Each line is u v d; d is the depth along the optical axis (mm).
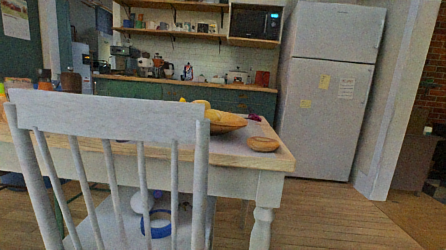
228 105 2162
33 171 427
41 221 466
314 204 1699
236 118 713
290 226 1399
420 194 2030
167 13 2545
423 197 1970
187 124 378
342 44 1815
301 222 1451
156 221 672
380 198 1831
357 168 2090
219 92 2138
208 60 2635
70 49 3242
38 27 2646
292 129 2009
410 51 1553
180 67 2674
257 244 583
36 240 1084
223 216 1447
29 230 1146
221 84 2097
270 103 2132
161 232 598
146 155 518
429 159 1888
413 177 1935
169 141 383
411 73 1587
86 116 365
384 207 1727
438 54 2444
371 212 1643
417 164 1905
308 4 1761
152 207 706
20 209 1309
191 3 2285
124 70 2307
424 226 1507
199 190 419
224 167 555
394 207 1745
